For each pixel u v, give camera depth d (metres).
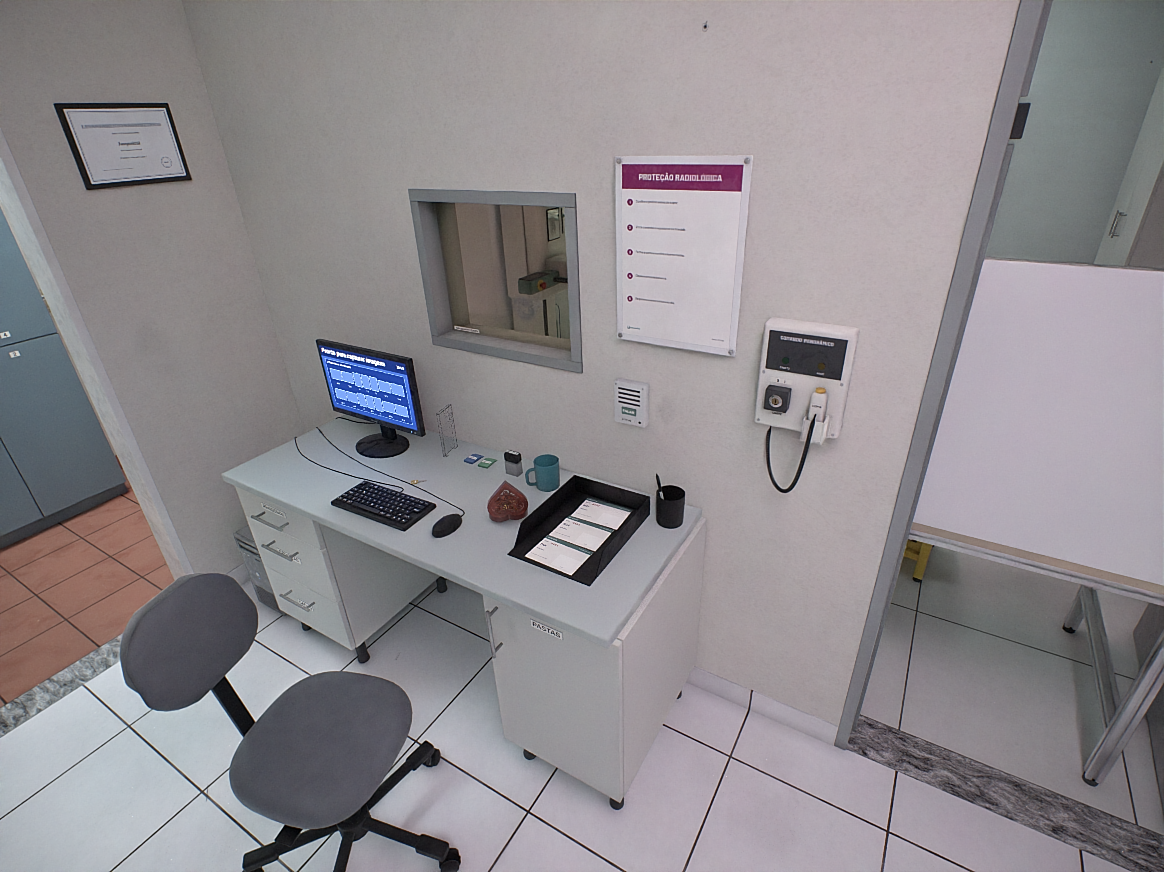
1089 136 4.259
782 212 1.304
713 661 1.998
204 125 2.127
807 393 1.389
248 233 2.334
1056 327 1.307
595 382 1.763
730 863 1.585
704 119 1.306
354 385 2.064
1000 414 1.435
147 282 2.080
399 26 1.601
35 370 2.853
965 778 1.763
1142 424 1.299
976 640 2.218
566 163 1.518
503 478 1.926
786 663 1.837
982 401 1.444
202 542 2.449
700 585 1.854
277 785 1.323
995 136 1.061
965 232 1.143
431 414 2.219
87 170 1.860
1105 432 1.341
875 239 1.234
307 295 2.305
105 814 1.753
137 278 2.052
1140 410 1.291
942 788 1.739
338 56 1.748
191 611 1.374
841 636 1.690
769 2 1.157
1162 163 3.347
